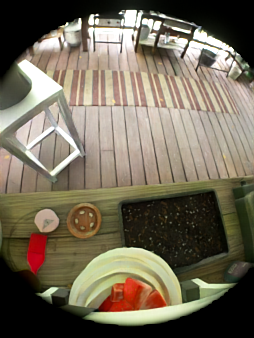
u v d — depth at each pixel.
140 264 0.068
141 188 0.419
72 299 0.058
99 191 0.397
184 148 1.534
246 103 2.082
